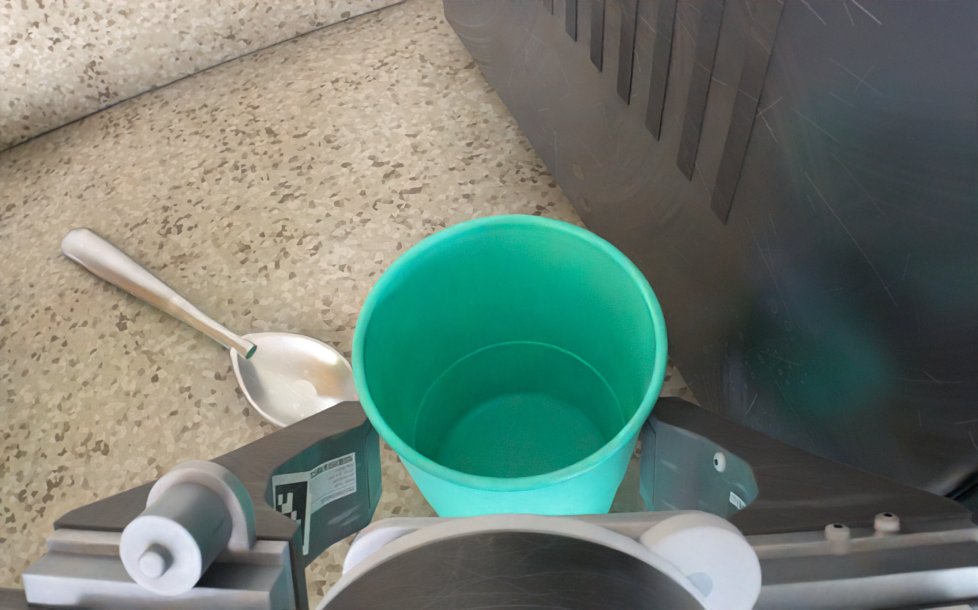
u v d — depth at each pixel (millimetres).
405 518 90
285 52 401
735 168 170
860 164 128
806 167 144
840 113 128
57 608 98
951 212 110
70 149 373
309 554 150
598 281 199
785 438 197
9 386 292
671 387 272
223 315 304
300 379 282
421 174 340
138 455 271
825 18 121
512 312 229
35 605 98
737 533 83
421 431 236
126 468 268
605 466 168
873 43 112
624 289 190
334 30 408
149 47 371
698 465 154
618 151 235
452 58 385
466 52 387
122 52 366
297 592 110
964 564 96
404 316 202
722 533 82
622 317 199
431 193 333
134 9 351
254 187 344
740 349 205
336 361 278
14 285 323
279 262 318
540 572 68
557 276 209
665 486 164
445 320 220
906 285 128
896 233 125
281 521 114
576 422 264
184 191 347
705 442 151
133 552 92
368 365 180
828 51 124
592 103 239
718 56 159
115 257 319
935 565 96
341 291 307
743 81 153
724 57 157
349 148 353
